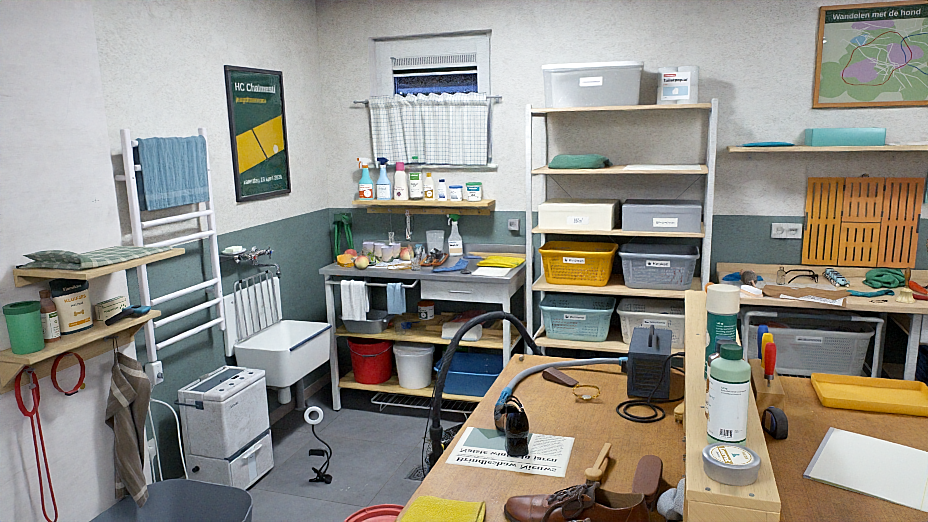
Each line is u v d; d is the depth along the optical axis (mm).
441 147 4084
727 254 3755
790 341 3417
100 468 2640
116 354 2615
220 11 3359
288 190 3962
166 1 3009
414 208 4266
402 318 4263
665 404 1930
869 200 3469
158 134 2995
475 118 3990
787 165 3573
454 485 1523
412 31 4055
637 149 3792
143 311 2593
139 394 2655
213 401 3000
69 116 2444
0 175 2205
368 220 4397
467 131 4005
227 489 2797
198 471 3102
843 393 1971
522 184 4035
